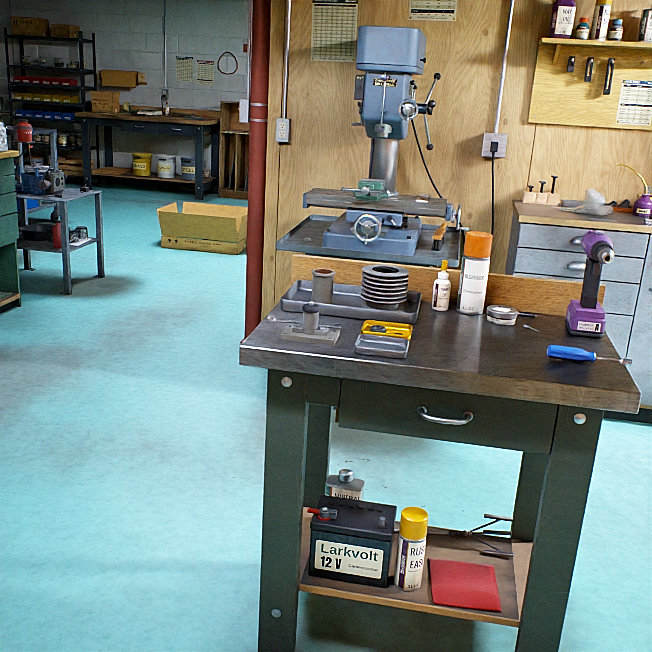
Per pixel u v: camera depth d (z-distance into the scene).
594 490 2.743
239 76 8.801
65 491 2.532
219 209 6.493
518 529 2.021
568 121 3.393
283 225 3.808
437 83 3.468
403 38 2.904
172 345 3.957
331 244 3.049
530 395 1.452
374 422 1.586
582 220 3.064
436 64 3.444
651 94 3.297
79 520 2.374
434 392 1.540
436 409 1.551
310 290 1.956
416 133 3.509
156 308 4.565
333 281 1.822
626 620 2.065
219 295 4.916
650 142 3.376
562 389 1.437
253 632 1.937
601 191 3.477
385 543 1.756
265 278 3.912
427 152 3.569
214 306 4.673
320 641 1.920
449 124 3.513
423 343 1.614
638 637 2.002
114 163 9.409
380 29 2.909
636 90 3.303
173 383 3.470
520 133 3.466
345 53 3.502
